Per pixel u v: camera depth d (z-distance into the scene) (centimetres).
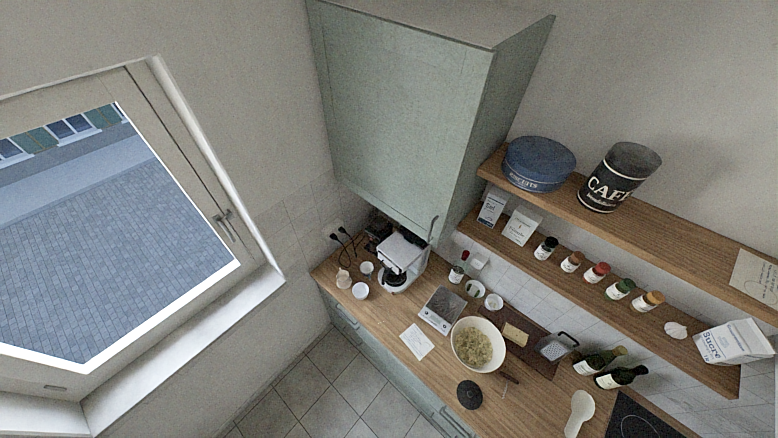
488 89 62.0
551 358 129.2
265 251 136.6
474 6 74.4
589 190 75.9
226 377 158.5
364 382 206.8
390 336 140.1
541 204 81.6
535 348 134.1
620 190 70.2
